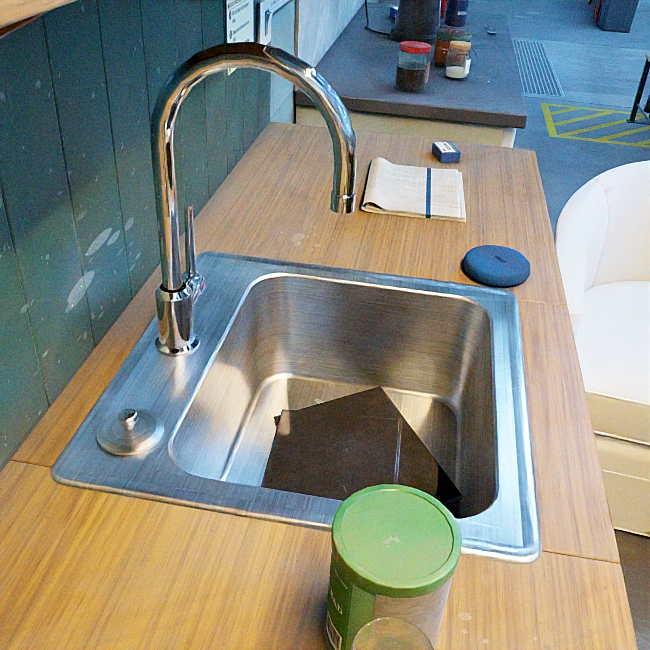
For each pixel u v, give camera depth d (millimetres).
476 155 1468
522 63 6027
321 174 1338
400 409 1047
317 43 2056
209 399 842
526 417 781
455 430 1015
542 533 652
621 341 1747
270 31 1431
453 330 1015
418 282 1015
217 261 1036
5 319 649
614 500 1781
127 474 682
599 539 649
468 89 1956
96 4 736
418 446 955
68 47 691
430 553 481
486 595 594
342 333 1050
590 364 1688
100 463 692
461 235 1155
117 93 811
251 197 1235
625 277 2111
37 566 594
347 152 683
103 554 607
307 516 649
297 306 1040
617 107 5086
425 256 1088
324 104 660
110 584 583
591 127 4659
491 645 556
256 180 1298
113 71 793
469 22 2759
